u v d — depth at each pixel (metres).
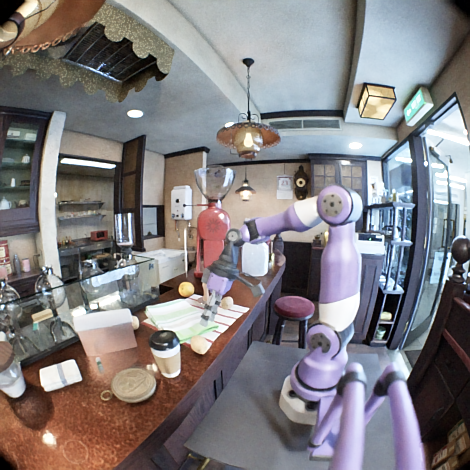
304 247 3.175
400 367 1.222
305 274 3.223
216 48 0.953
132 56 0.614
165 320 0.574
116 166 2.045
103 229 4.323
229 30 0.768
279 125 2.077
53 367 0.250
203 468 0.497
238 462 0.198
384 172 2.235
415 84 0.735
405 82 0.774
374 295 1.659
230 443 0.244
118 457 0.129
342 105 1.614
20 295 0.821
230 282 0.456
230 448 0.231
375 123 1.593
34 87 0.479
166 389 0.318
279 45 0.901
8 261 0.809
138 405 0.258
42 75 0.348
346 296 0.269
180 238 2.823
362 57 0.718
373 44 0.560
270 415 0.316
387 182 2.240
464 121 0.458
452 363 0.343
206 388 0.391
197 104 1.348
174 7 0.498
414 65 0.555
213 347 0.483
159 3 0.405
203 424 0.288
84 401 0.218
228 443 0.243
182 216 2.575
